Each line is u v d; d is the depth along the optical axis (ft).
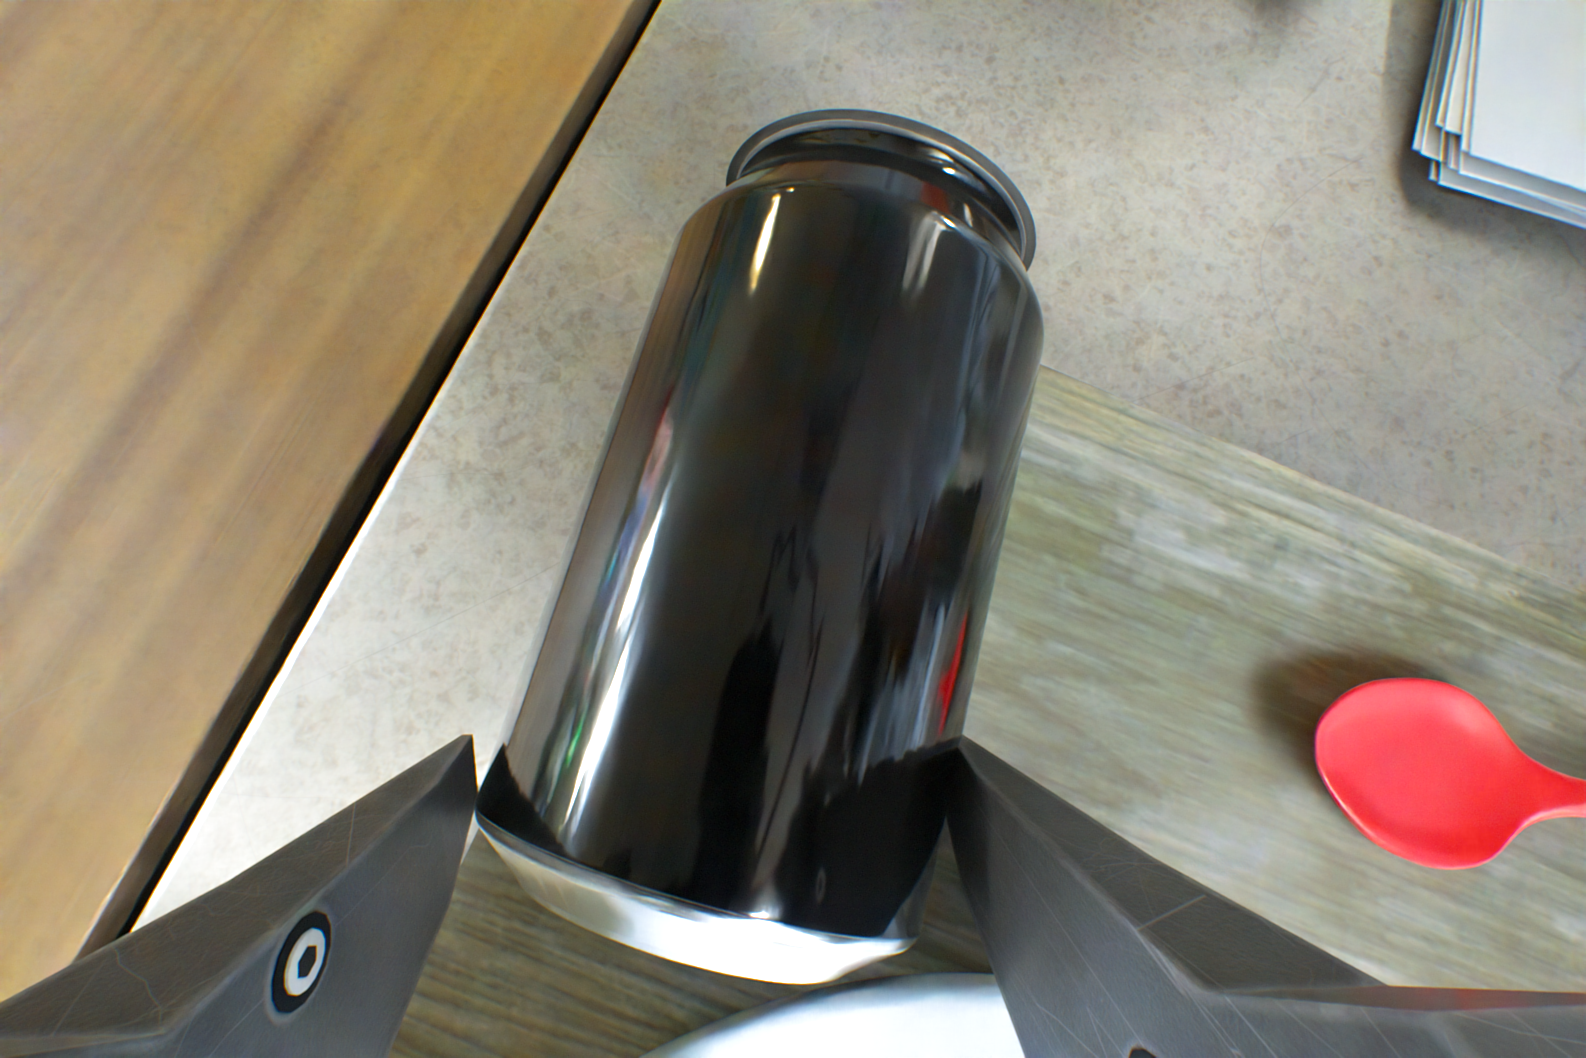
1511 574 0.598
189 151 0.599
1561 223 0.689
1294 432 0.620
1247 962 0.237
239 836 0.493
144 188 0.589
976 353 0.379
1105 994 0.268
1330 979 0.230
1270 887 0.529
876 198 0.377
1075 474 0.588
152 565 0.526
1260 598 0.577
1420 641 0.579
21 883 0.477
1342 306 0.651
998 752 0.536
